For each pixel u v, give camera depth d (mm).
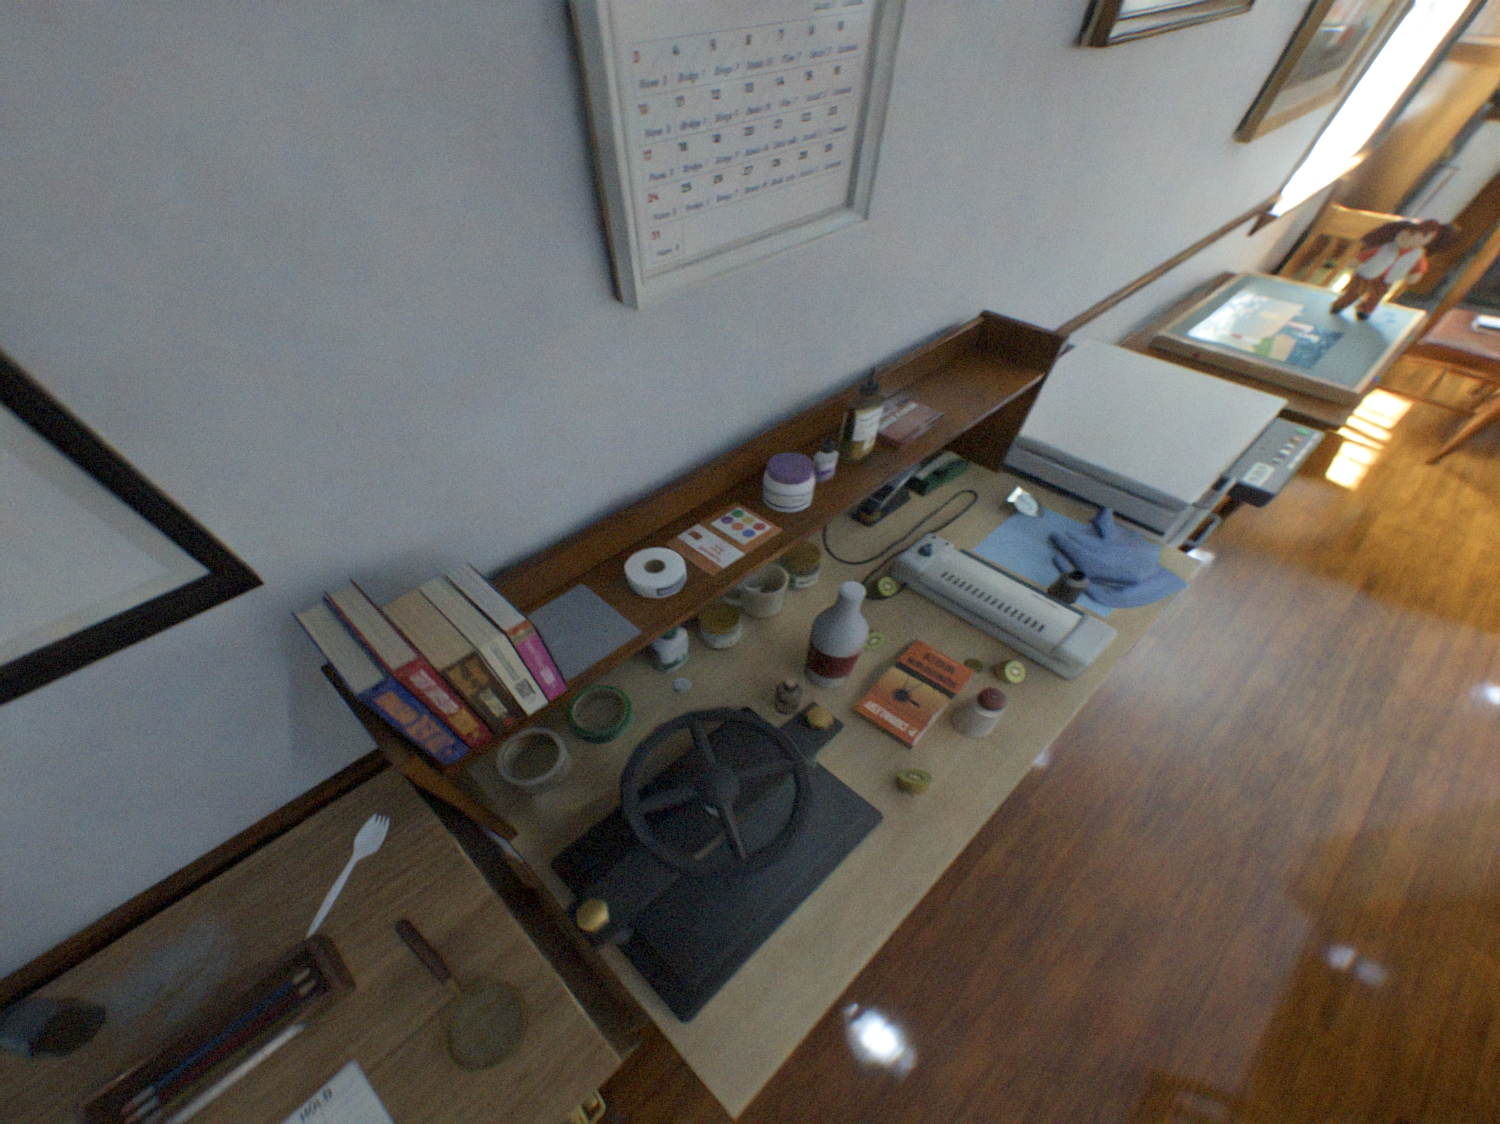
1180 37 1093
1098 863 1615
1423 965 1453
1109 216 1399
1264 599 2211
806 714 752
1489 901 1543
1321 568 2309
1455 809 1698
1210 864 1610
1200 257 2215
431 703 566
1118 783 1760
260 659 630
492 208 504
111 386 414
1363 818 1685
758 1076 690
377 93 410
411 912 694
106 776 597
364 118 414
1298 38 1437
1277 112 1668
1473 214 3523
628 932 747
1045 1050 1355
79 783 583
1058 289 1474
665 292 631
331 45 381
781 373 927
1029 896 1564
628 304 622
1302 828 1669
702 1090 1316
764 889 731
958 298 1157
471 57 432
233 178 390
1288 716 1896
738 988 746
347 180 429
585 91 482
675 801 601
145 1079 592
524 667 624
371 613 555
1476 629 2110
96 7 315
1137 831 1669
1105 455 1302
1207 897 1557
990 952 1482
